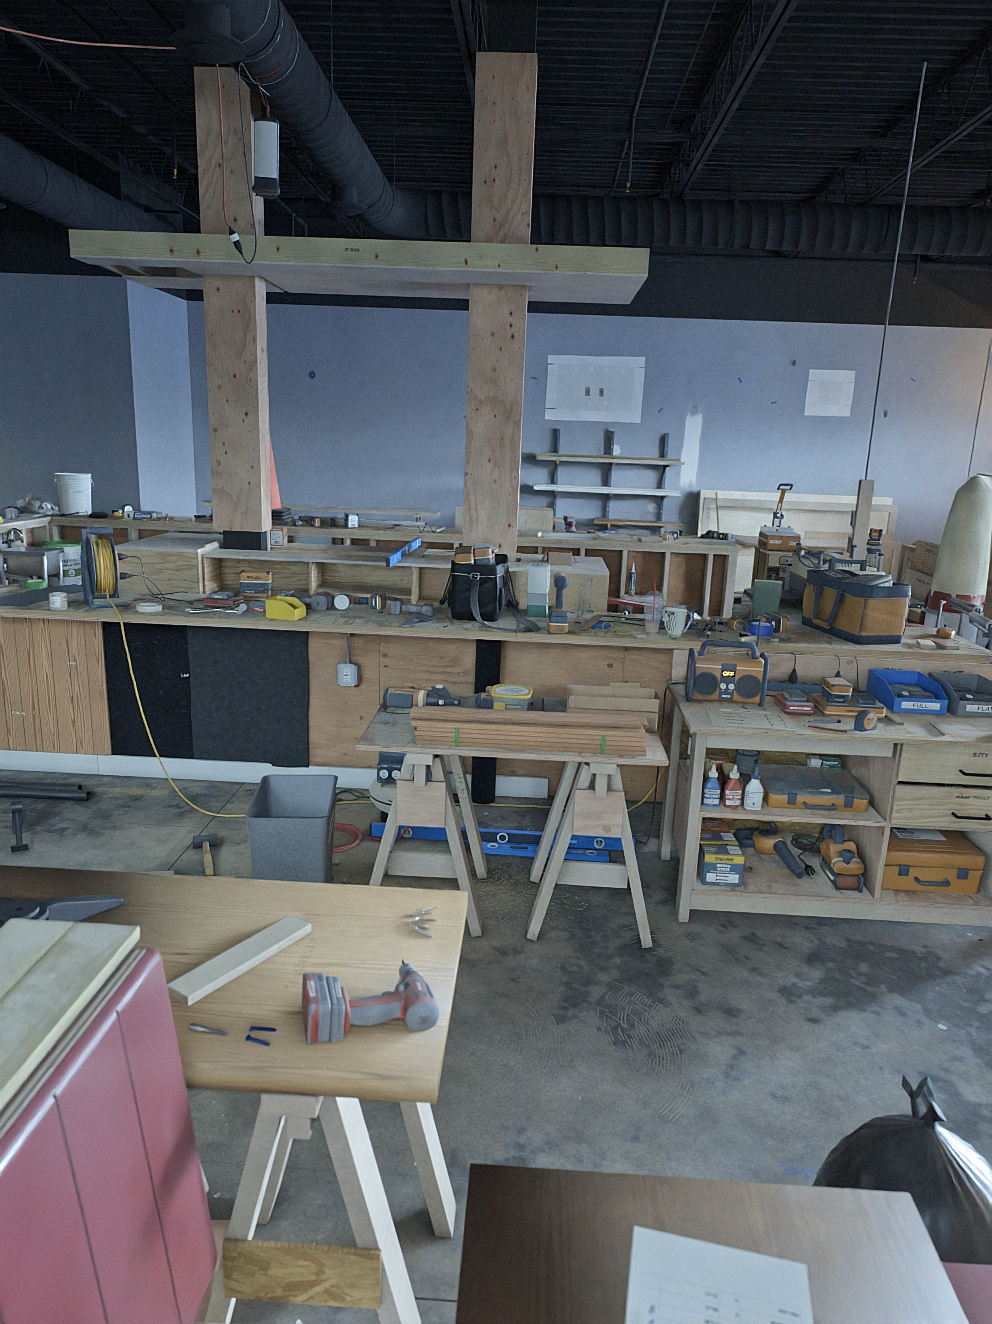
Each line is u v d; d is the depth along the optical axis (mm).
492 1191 1202
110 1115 1120
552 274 5246
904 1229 1170
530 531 7988
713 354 11125
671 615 3946
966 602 5657
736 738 3227
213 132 5514
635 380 11243
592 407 11347
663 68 6708
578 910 3472
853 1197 1214
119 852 3795
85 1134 1062
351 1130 1519
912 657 3886
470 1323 1031
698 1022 2825
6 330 9821
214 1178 2167
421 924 1840
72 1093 1040
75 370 9893
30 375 9928
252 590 4396
